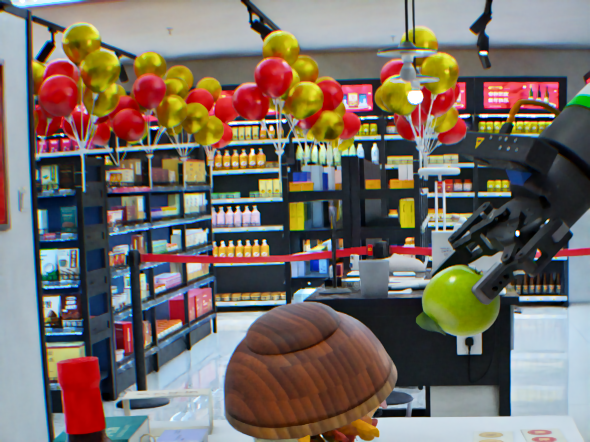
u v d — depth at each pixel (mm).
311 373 1429
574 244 11067
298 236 6386
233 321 10229
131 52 9888
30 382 4364
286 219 6352
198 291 9021
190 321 8474
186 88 7214
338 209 8235
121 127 6799
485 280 992
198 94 7983
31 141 4270
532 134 10402
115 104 5787
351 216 6337
